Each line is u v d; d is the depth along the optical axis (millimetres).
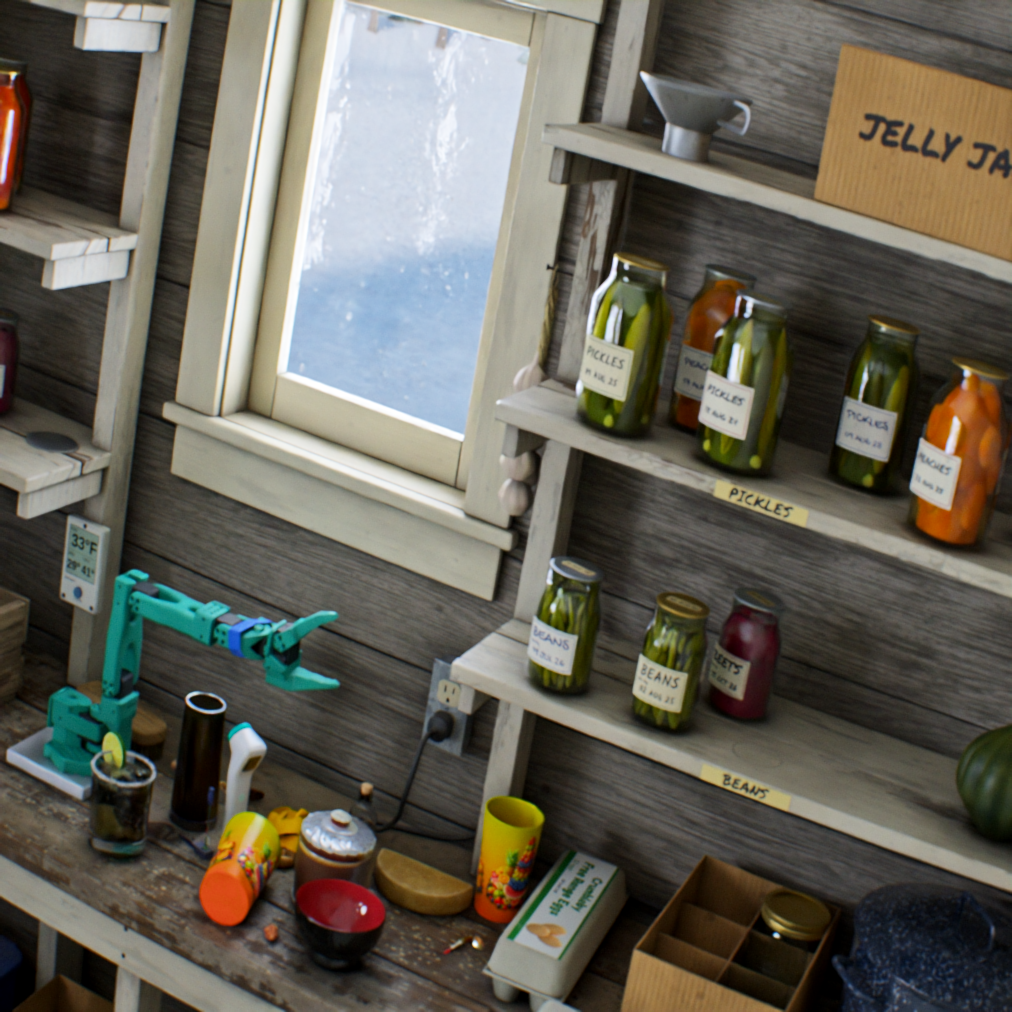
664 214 2177
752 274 2144
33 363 2544
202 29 2387
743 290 1919
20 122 2367
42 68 2490
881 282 2088
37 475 2229
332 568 2392
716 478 1872
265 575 2432
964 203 1754
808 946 2143
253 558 2436
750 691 2036
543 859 2301
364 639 2385
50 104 2491
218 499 2447
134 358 2404
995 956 1874
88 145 2472
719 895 2184
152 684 2530
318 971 1947
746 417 1877
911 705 2126
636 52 2070
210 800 2108
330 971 1954
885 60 1776
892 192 1785
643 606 2240
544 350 2159
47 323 2528
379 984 1955
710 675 2067
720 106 1881
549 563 2174
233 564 2449
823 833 2181
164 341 2454
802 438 2142
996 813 1829
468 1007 1956
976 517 1816
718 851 2233
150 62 2311
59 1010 2472
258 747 2122
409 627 2358
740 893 2172
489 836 2147
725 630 2054
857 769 1988
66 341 2518
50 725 2220
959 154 1752
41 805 2119
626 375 1913
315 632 2412
